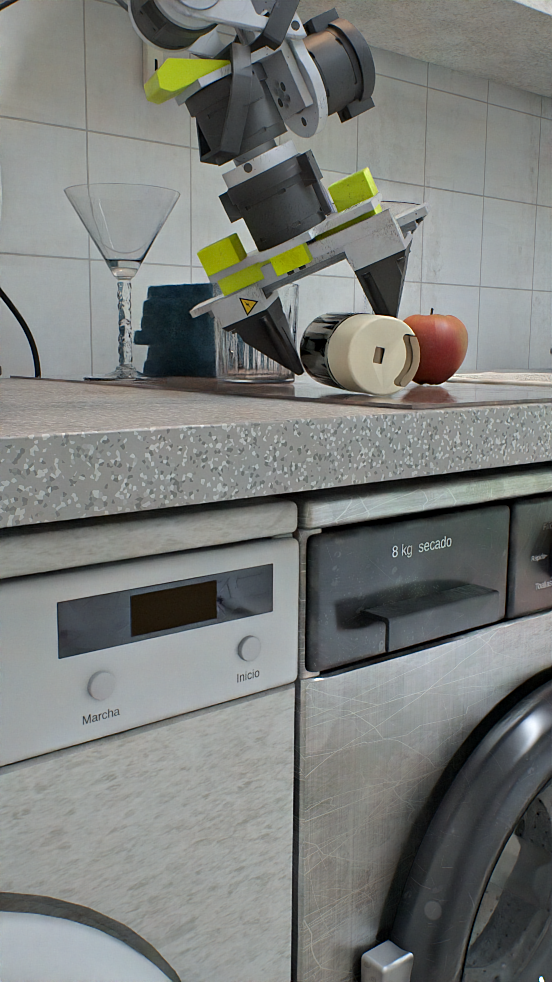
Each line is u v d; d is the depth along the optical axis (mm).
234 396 720
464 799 725
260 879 631
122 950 535
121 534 526
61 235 1120
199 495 473
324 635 635
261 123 666
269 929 643
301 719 640
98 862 547
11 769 505
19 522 413
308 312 1380
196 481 471
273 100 679
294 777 652
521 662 793
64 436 422
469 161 1560
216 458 477
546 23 1269
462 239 1574
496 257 1636
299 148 1331
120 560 542
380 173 1436
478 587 720
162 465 457
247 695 609
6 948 476
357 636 656
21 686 497
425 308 1538
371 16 1247
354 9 1222
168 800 573
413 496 677
